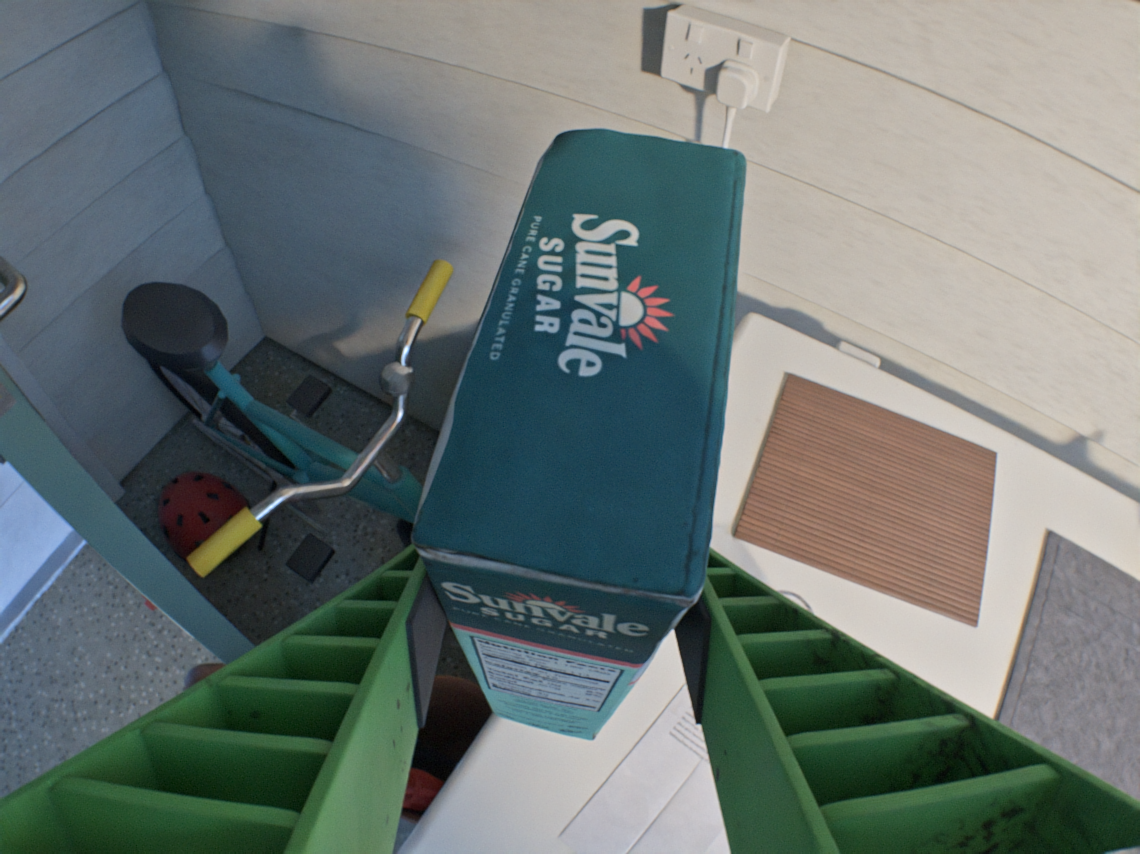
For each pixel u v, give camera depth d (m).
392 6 0.821
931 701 0.076
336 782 0.063
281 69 1.011
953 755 0.070
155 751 0.068
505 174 0.936
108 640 1.313
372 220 1.188
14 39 0.880
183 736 0.067
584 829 0.447
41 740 1.173
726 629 0.094
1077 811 0.056
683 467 0.099
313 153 1.127
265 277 1.554
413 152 1.017
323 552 1.259
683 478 0.098
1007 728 0.066
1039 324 0.680
